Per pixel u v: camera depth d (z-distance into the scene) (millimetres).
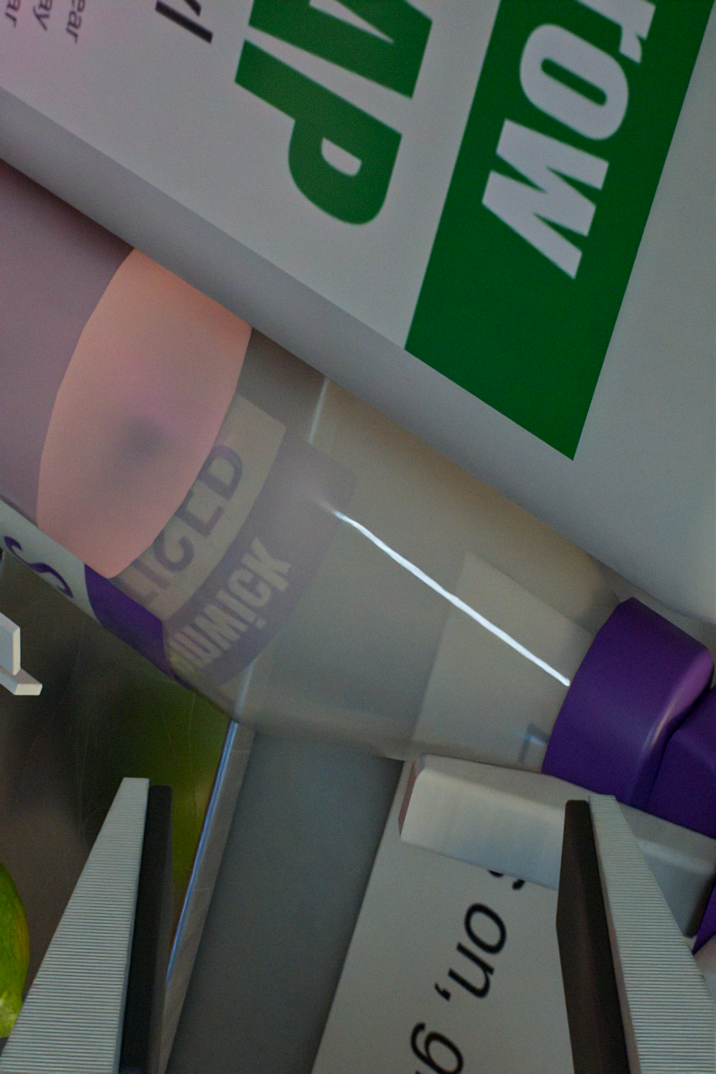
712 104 295
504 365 318
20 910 531
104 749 562
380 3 316
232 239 340
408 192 320
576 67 303
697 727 398
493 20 308
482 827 380
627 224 304
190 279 356
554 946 519
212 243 343
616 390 311
